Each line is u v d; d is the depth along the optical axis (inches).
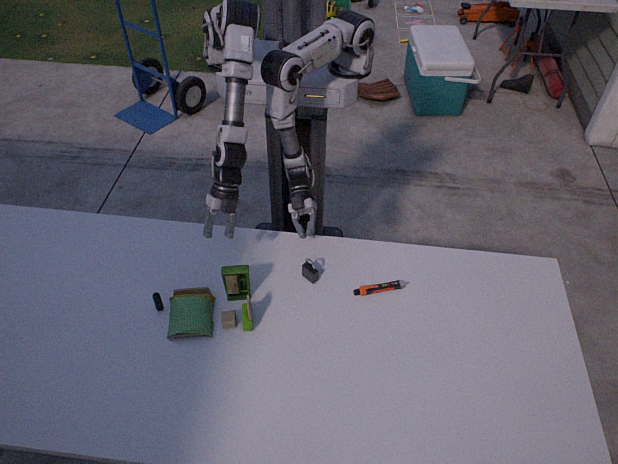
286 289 56.23
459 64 126.76
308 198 58.02
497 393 48.12
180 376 48.88
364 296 55.71
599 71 129.19
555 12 163.43
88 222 62.93
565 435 45.45
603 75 126.95
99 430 45.19
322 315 53.93
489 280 57.49
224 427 45.53
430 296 55.83
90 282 56.52
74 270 57.67
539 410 47.02
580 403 47.55
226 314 52.39
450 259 59.57
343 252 60.09
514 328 53.13
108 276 57.14
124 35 126.65
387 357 50.59
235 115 47.33
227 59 46.50
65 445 44.25
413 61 136.72
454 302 55.32
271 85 51.87
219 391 47.88
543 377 49.32
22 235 61.27
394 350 51.15
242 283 54.26
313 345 51.41
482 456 44.09
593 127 126.40
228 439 44.80
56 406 46.66
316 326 52.97
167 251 59.83
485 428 45.79
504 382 48.91
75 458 45.77
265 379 48.78
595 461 43.93
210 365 49.72
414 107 136.84
